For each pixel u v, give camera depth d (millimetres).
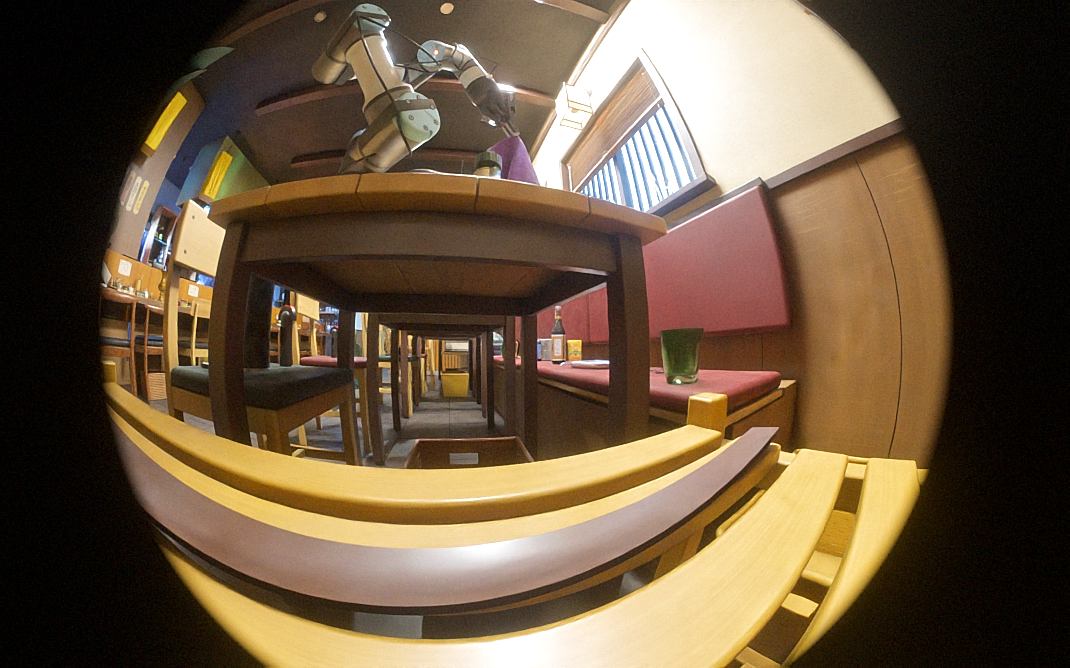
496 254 297
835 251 278
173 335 160
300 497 59
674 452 112
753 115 396
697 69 514
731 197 548
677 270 781
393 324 1319
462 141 2494
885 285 148
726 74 412
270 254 211
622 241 339
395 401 1356
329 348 5037
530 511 85
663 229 332
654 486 82
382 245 259
